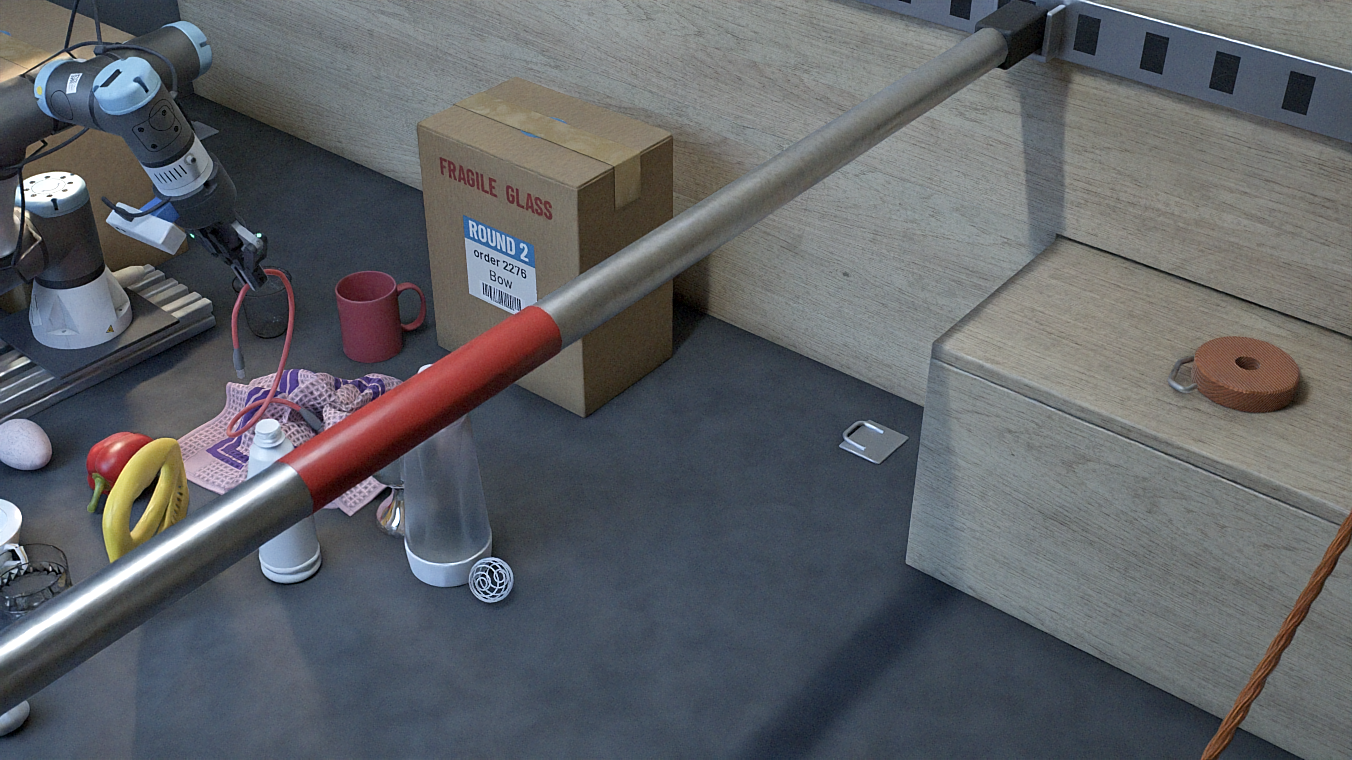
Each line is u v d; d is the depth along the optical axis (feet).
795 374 6.900
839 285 6.692
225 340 7.094
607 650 5.518
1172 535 5.046
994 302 5.521
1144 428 4.930
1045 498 5.312
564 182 6.024
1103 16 5.321
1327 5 4.874
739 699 5.332
